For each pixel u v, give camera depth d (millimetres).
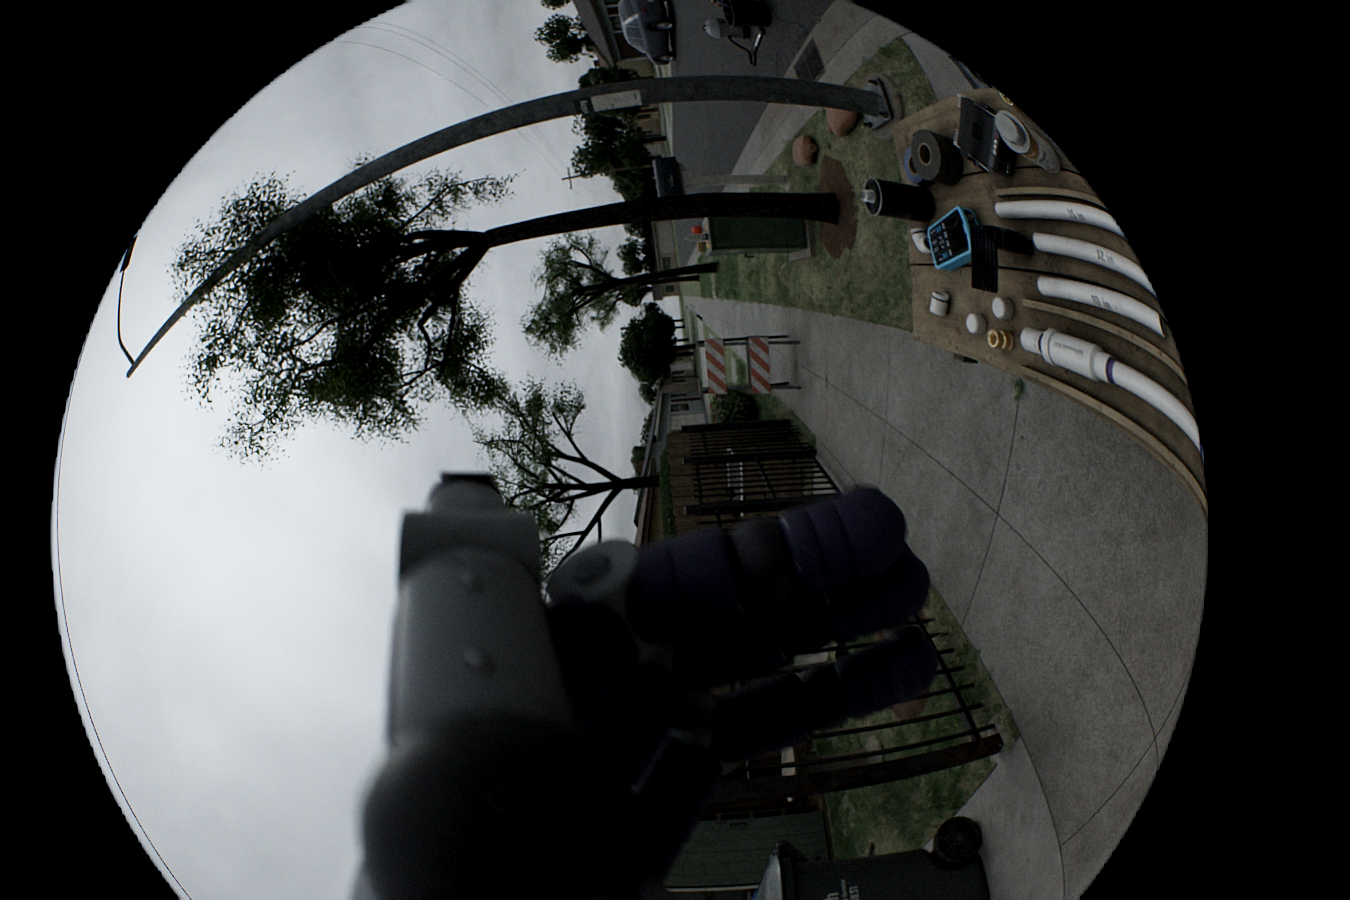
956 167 388
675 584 69
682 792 81
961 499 1674
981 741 1291
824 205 2352
